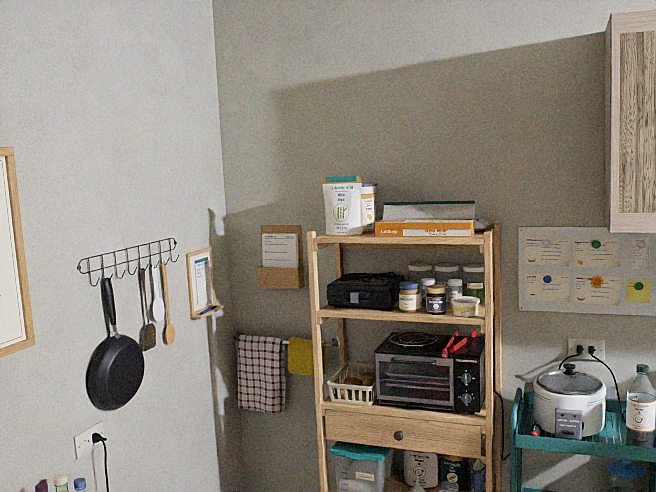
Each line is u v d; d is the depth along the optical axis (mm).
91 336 1885
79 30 1824
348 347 2508
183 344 2338
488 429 2040
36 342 1686
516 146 2165
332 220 2170
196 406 2421
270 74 2456
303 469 2668
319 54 2372
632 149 1749
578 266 2140
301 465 2669
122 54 2004
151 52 2143
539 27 2082
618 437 1955
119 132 1996
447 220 2040
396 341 2263
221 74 2533
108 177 1951
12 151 1586
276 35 2423
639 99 1724
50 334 1733
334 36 2341
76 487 1635
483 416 2075
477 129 2204
